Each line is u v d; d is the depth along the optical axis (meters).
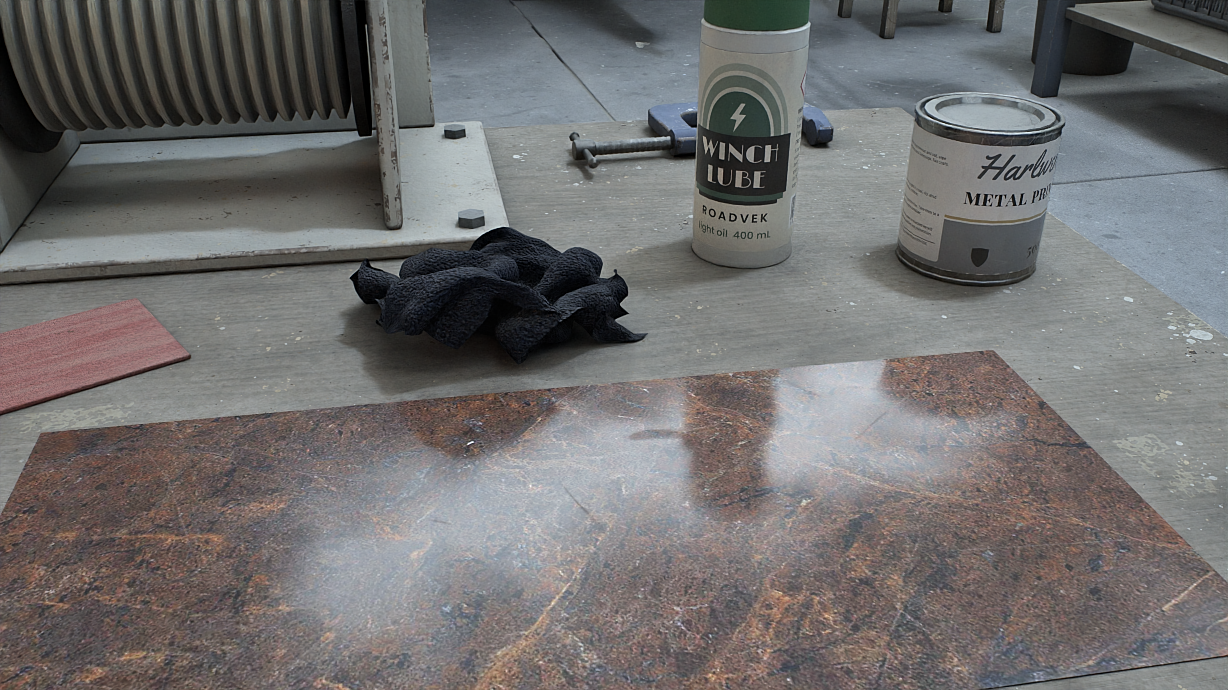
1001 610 0.434
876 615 0.432
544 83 2.986
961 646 0.417
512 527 0.479
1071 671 0.406
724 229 0.709
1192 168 2.404
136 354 0.608
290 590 0.443
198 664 0.407
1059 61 2.844
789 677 0.403
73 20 0.679
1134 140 2.574
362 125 0.757
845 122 0.997
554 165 0.893
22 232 0.736
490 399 0.573
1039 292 0.689
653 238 0.762
